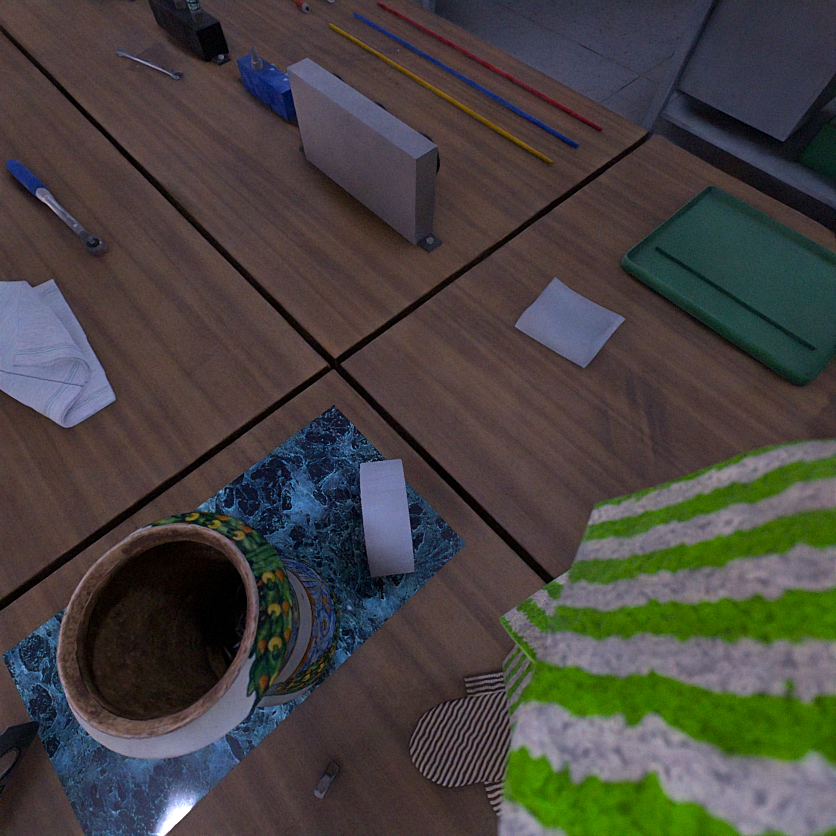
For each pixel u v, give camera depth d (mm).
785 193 1986
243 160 817
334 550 522
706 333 647
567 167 801
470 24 2603
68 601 502
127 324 664
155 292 689
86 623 265
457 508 543
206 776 434
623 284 687
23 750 438
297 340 649
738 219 737
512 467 564
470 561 516
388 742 444
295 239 733
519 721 87
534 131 844
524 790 79
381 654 477
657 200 763
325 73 679
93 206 770
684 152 815
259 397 610
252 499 549
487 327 655
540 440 579
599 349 635
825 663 68
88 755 442
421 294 682
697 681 77
